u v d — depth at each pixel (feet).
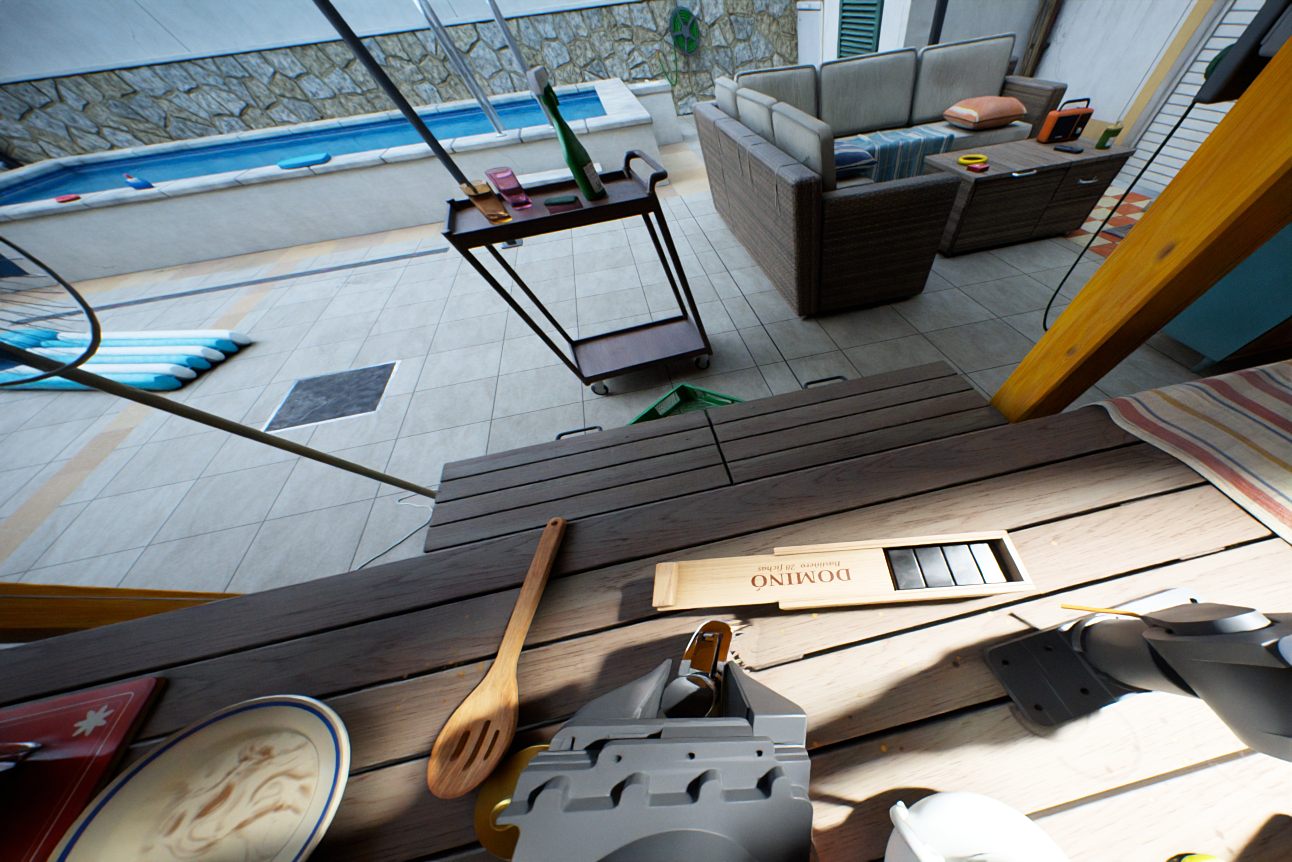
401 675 0.952
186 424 5.545
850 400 2.760
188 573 3.969
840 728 0.813
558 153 9.375
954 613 0.937
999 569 0.870
